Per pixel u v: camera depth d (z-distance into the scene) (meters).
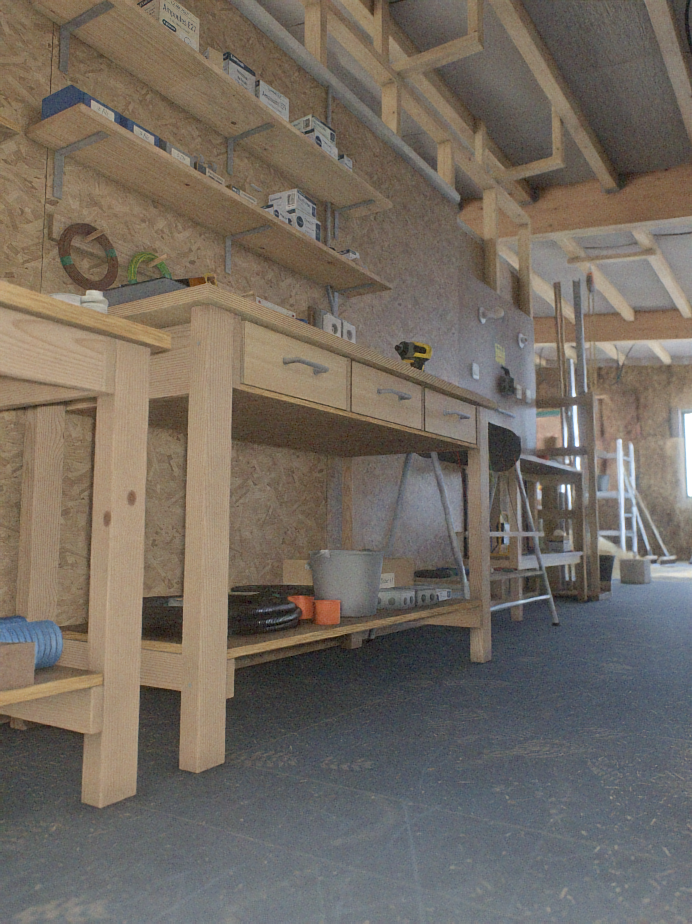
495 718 1.633
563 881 0.871
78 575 1.745
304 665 2.272
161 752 1.373
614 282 7.326
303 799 1.135
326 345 1.640
